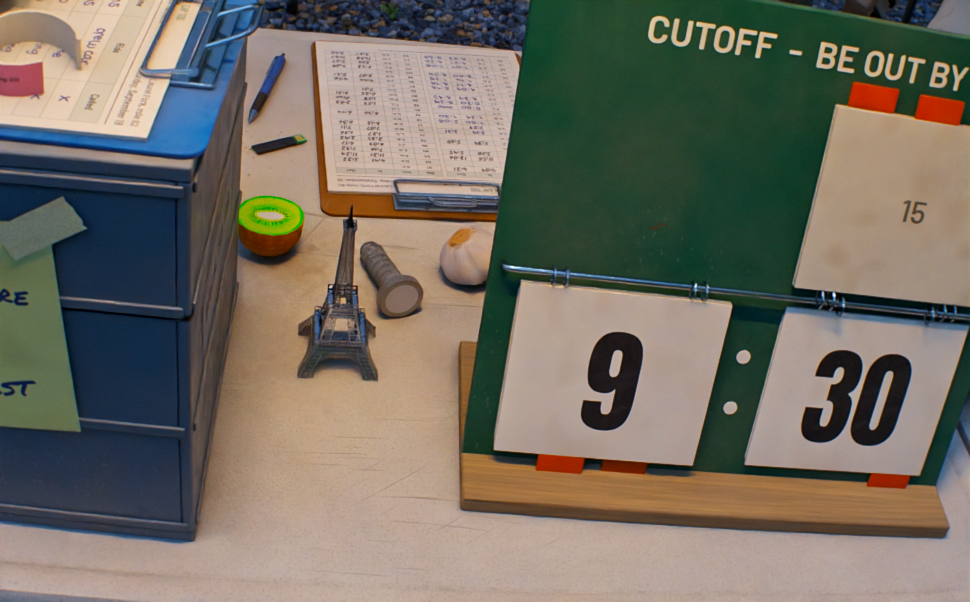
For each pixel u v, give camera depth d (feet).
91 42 2.167
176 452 2.334
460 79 4.170
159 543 2.485
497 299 2.622
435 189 3.625
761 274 2.639
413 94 4.042
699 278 2.633
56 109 1.977
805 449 2.818
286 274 3.245
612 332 2.633
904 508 2.835
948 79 2.481
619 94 2.454
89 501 2.415
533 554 2.628
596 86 2.444
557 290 2.583
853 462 2.844
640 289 2.635
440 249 3.435
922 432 2.824
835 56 2.447
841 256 2.603
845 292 2.639
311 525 2.595
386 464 2.770
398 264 3.353
